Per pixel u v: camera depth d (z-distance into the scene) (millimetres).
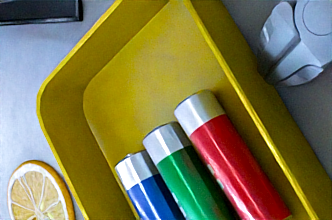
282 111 184
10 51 286
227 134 192
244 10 197
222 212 199
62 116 242
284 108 187
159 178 219
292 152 173
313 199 166
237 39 190
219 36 182
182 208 204
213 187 203
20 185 293
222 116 195
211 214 198
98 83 243
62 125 241
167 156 205
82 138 243
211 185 203
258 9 193
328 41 161
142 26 218
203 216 198
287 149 172
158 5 209
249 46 198
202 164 207
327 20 160
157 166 209
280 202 186
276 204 184
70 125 243
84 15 248
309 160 179
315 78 172
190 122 195
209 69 206
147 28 219
